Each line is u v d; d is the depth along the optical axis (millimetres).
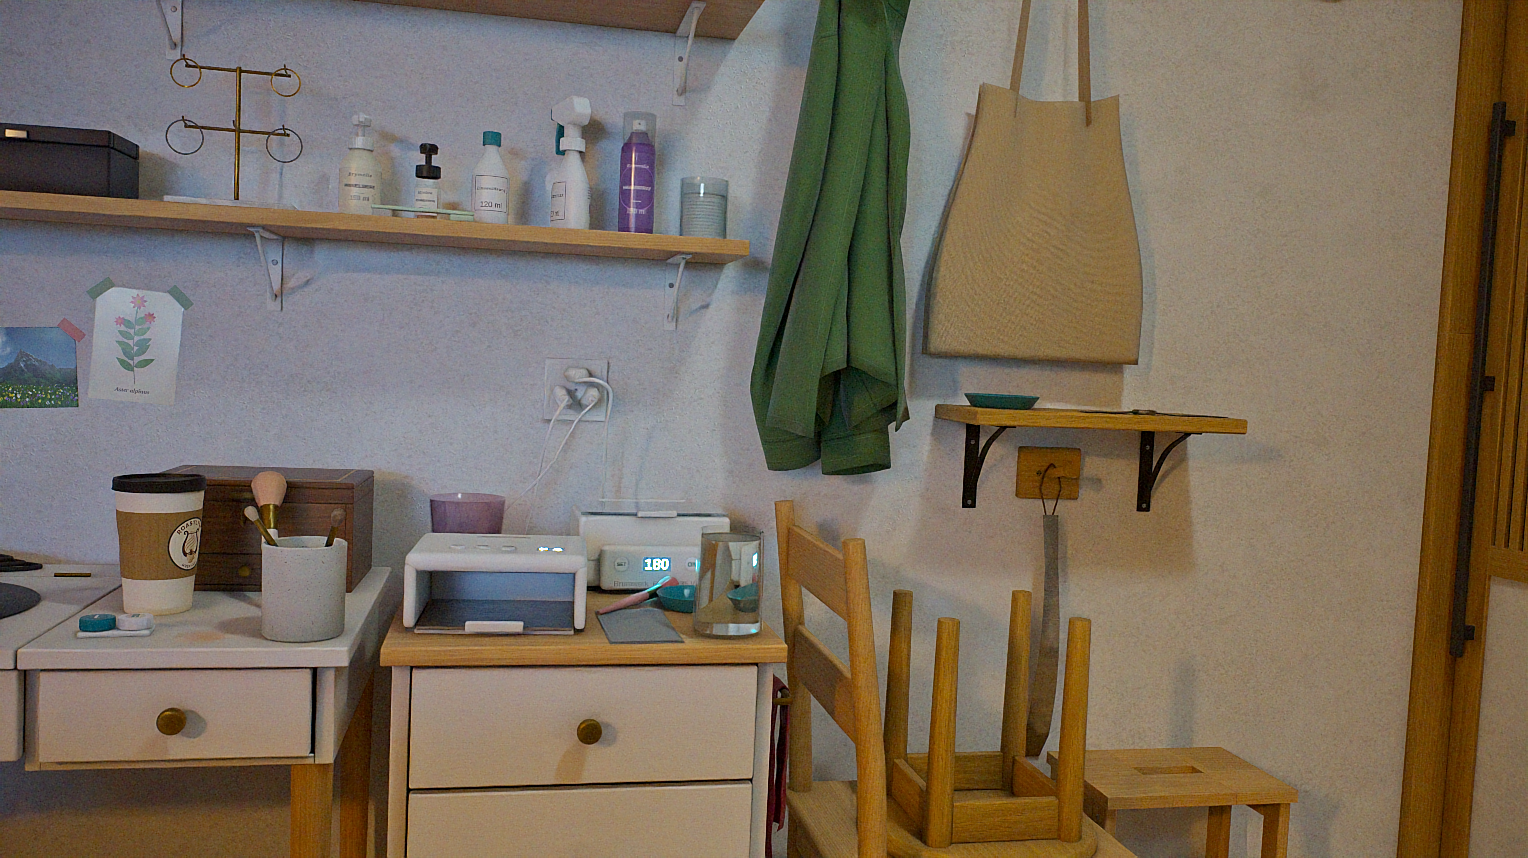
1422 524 2005
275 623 1193
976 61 1789
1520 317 1894
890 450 1801
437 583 1390
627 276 1702
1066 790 1475
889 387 1662
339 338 1627
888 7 1658
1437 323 1985
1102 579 1888
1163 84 1855
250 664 1169
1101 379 1865
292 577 1188
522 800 1238
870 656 1319
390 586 1662
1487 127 1947
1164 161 1863
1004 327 1763
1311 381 1943
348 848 1593
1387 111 1939
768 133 1731
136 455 1584
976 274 1744
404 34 1619
